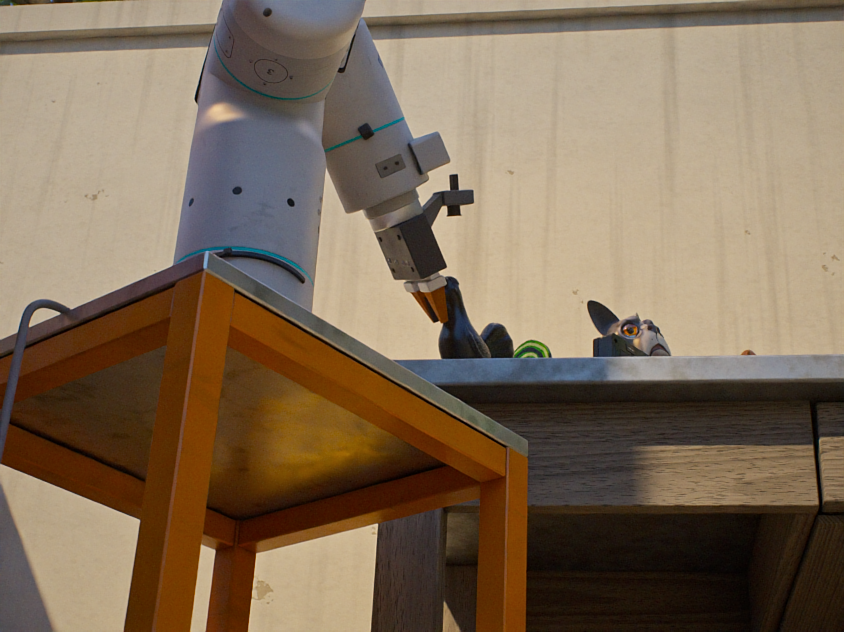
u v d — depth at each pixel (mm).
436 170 2239
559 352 2059
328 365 1032
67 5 2468
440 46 2358
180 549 870
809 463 1338
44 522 2026
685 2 2311
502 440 1181
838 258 2080
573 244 2144
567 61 2312
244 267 1181
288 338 1005
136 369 1093
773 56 2268
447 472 1220
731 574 1808
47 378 1050
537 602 1820
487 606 1132
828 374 1336
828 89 2225
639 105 2253
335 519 1284
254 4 1227
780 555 1455
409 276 1532
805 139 2186
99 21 2442
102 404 1152
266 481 1281
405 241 1496
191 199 1238
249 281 987
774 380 1341
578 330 2073
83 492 1250
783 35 2286
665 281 2095
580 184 2194
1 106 2407
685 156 2197
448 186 2222
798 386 1346
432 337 2096
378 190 1485
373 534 1958
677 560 1785
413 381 1106
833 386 1342
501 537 1151
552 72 2305
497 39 2351
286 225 1216
